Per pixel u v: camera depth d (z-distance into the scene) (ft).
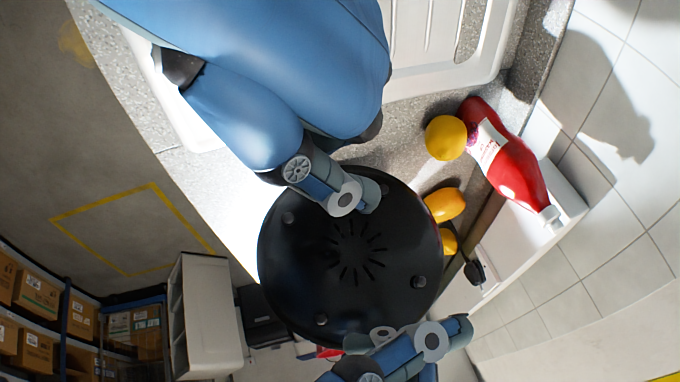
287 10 0.326
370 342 0.788
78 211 4.564
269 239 1.246
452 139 1.240
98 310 6.908
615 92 0.793
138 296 7.695
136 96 0.846
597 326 1.085
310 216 1.303
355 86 0.439
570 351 1.289
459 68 1.182
